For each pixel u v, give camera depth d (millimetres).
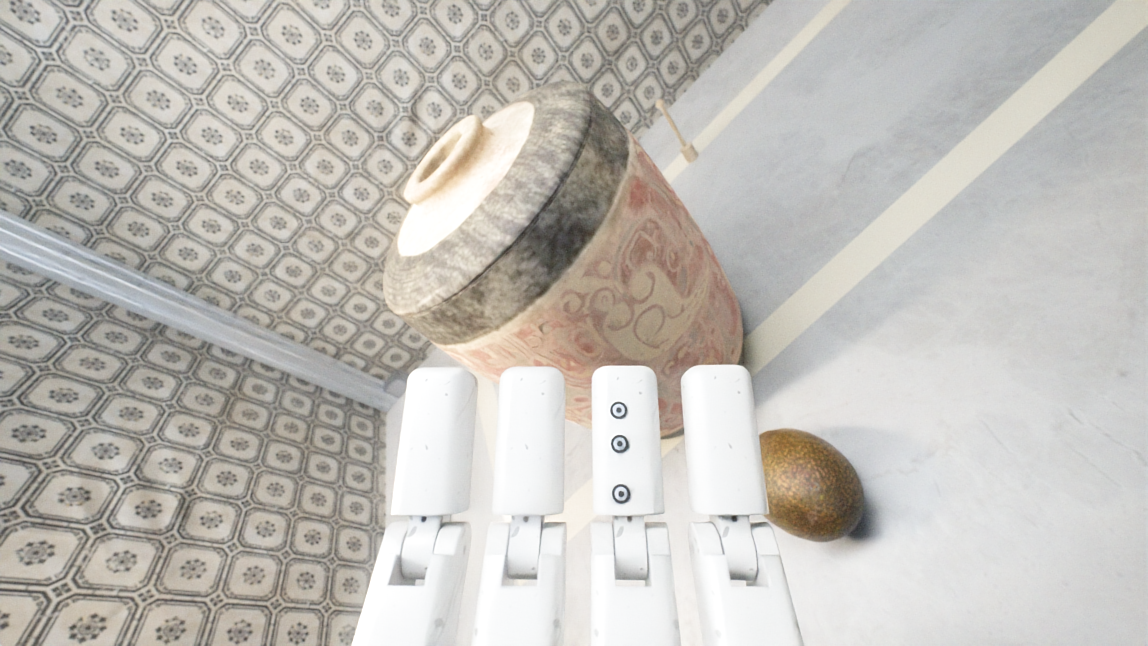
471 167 256
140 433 493
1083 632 220
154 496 458
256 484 550
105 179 543
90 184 541
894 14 538
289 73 555
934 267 355
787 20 682
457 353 286
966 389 301
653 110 765
